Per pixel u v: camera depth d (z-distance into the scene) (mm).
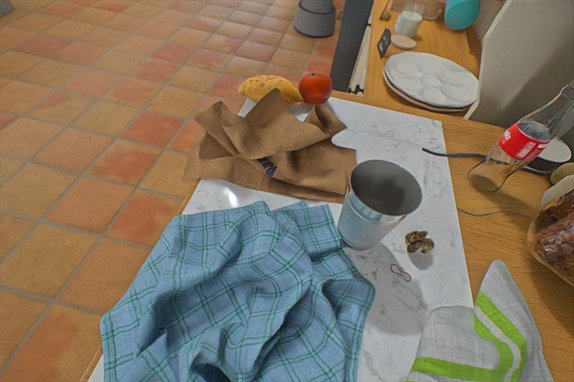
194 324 280
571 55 494
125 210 1364
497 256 374
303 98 506
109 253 1229
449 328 282
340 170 397
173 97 1925
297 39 2647
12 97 1750
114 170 1500
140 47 2261
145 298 292
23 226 1259
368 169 312
